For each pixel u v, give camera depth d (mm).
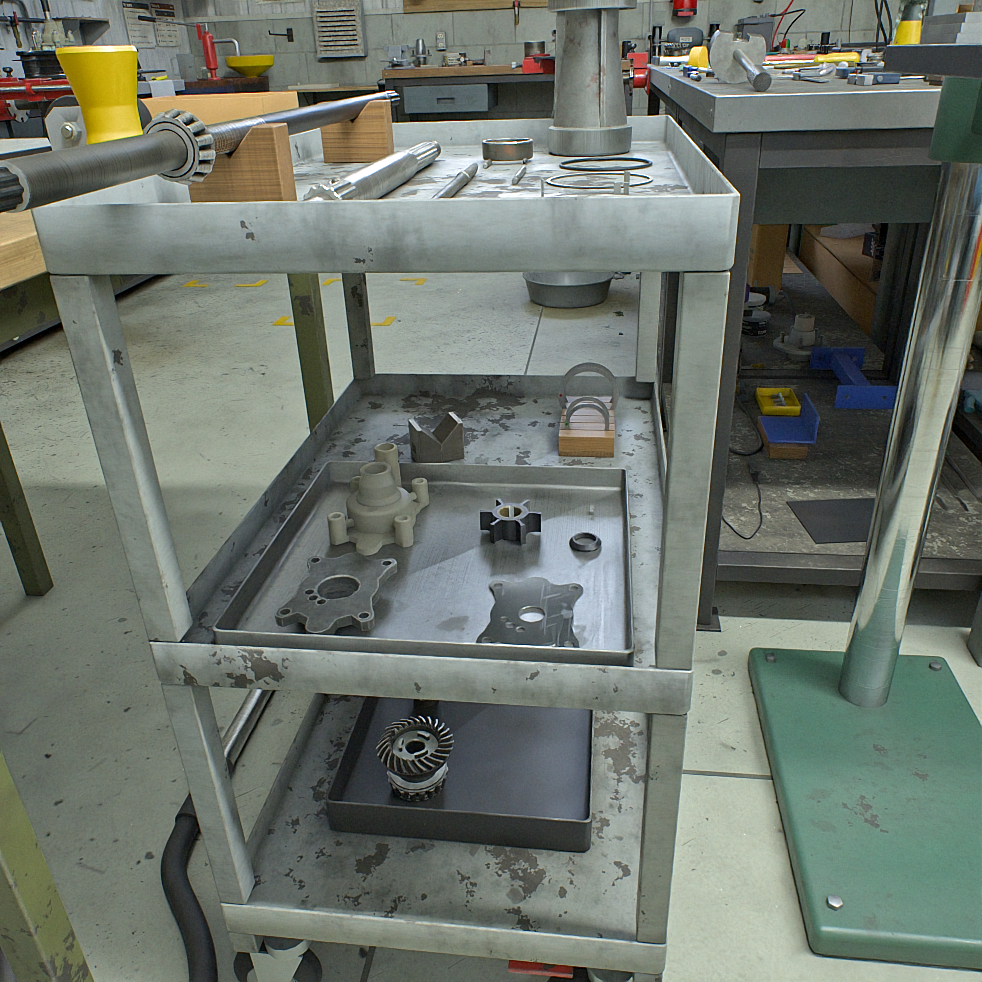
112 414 609
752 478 1786
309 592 782
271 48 5702
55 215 544
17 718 1411
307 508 949
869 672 1272
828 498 1704
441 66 5549
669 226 499
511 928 857
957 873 1038
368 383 1295
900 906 1001
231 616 759
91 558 1865
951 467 1809
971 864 1049
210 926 1058
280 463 2273
